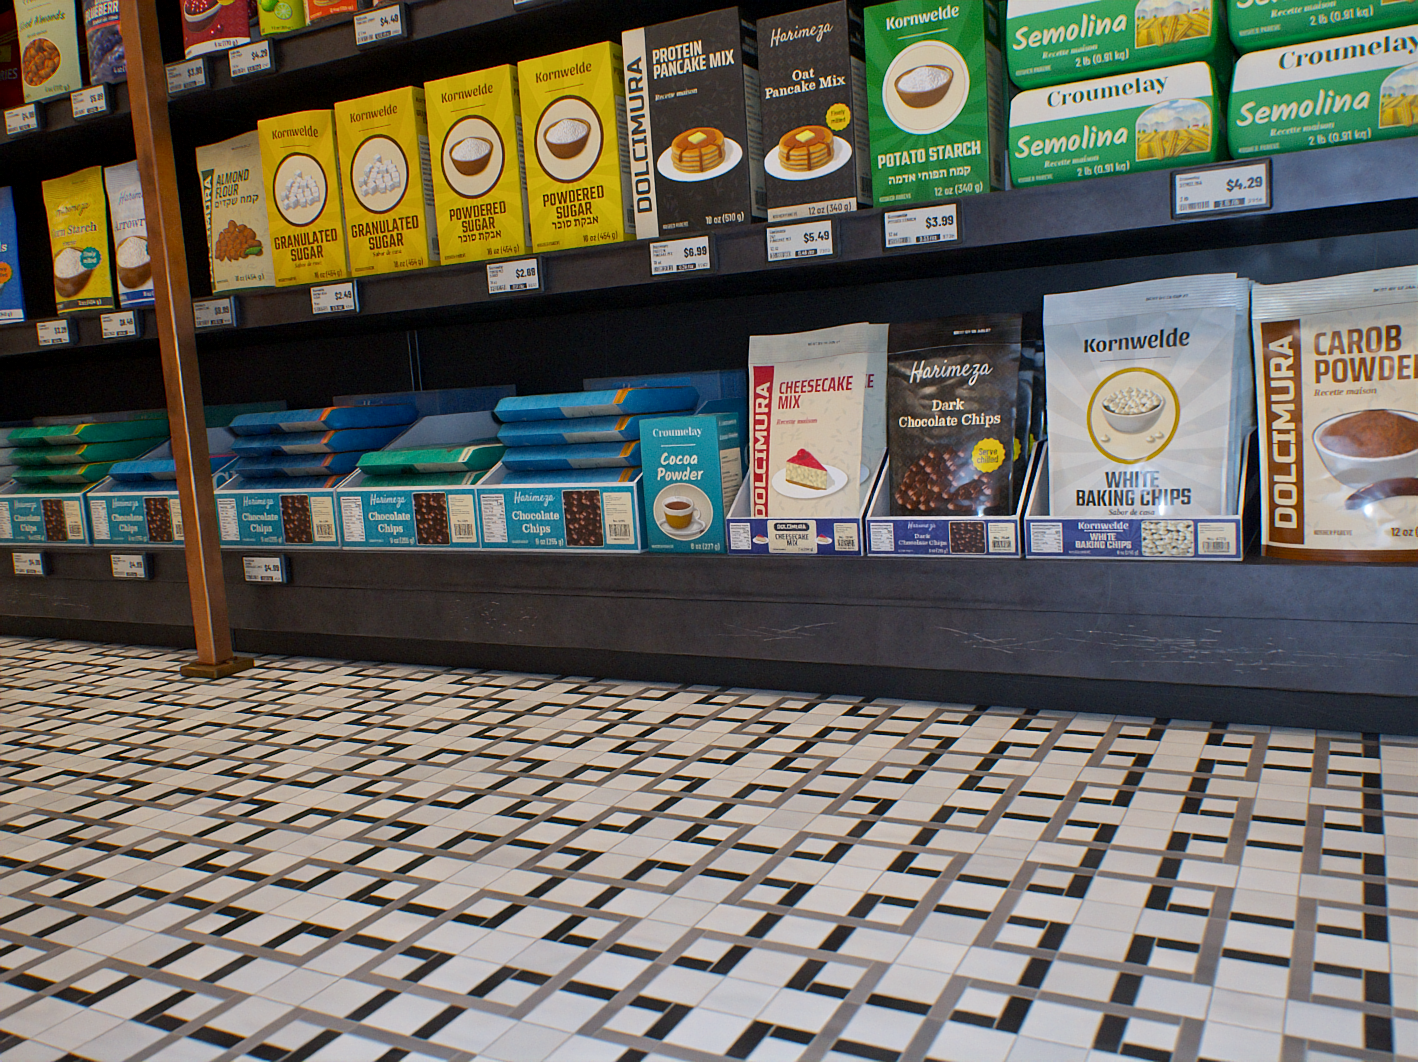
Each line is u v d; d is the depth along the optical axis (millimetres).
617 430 1177
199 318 1382
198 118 1480
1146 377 970
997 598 998
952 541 1023
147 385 2081
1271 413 926
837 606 1065
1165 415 958
